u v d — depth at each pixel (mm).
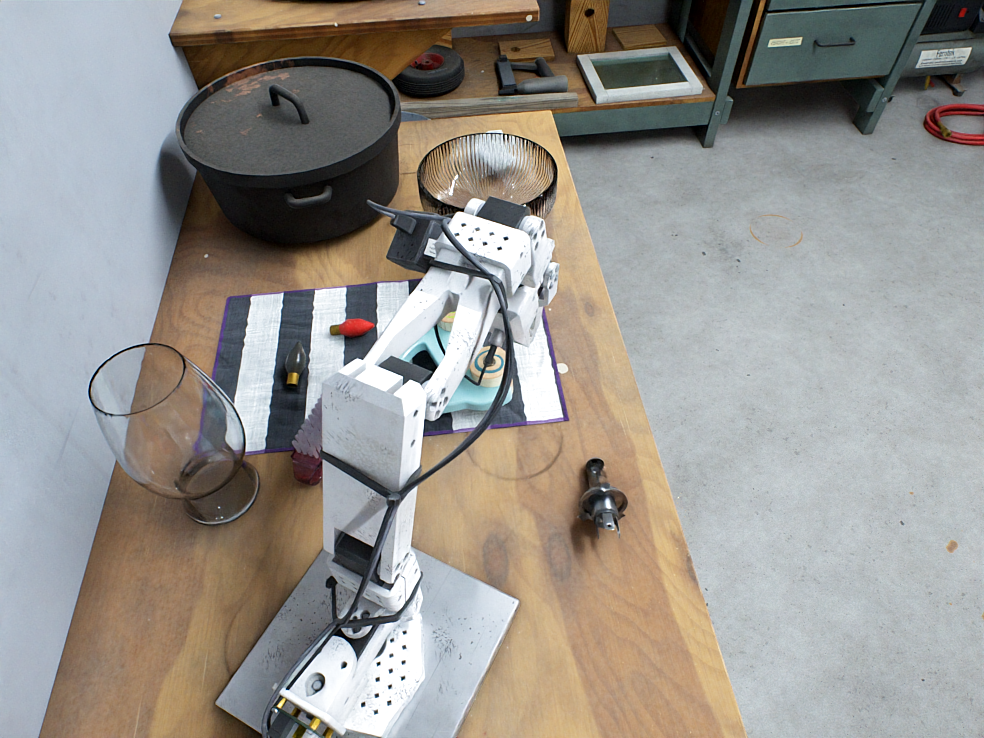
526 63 2355
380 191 789
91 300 610
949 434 1635
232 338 713
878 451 1608
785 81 2212
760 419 1671
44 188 555
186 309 742
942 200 2204
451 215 429
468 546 563
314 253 798
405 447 345
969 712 1251
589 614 526
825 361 1784
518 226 416
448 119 978
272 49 918
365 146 719
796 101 2600
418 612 502
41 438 517
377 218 837
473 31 2568
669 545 561
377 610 443
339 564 434
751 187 2263
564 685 493
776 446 1621
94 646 516
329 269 780
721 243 2087
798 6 2017
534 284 454
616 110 2252
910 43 2181
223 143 741
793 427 1654
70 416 559
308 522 579
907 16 2083
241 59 924
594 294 747
